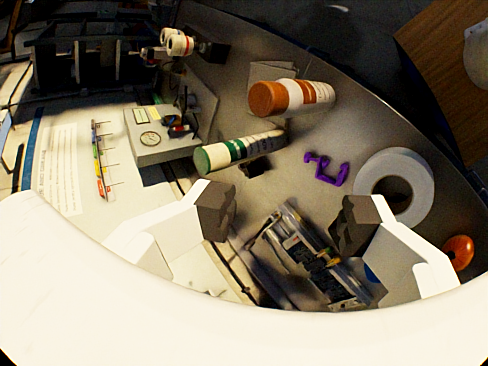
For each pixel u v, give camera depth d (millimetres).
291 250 490
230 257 678
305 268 457
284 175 516
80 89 1031
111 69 1445
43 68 873
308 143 446
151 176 820
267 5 1510
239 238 739
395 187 300
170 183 857
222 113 692
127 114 762
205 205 58
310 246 427
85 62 1381
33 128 651
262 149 422
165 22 913
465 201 185
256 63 514
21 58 979
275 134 466
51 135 696
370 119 329
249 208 659
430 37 309
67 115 843
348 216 57
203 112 771
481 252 131
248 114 589
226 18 598
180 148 742
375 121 321
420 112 824
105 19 1336
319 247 427
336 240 312
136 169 813
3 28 1233
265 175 573
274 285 606
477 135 249
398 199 295
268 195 575
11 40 819
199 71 776
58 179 571
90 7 3245
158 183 807
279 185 535
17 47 1083
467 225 174
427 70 337
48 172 561
